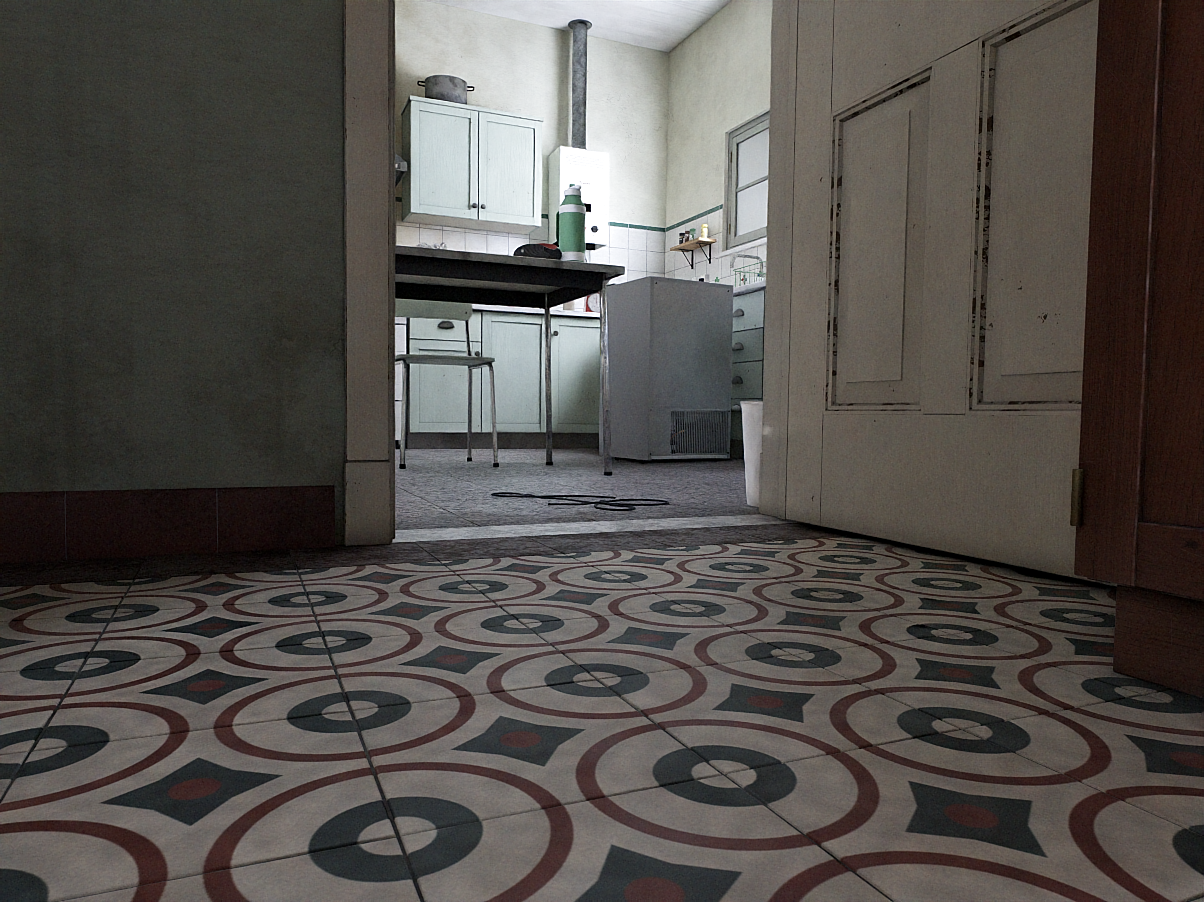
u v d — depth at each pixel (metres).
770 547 1.421
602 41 5.940
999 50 1.246
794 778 0.513
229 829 0.442
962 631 0.874
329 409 1.365
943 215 1.331
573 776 0.512
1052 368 1.158
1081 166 1.115
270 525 1.324
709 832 0.445
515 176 5.428
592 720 0.607
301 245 1.335
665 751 0.552
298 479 1.352
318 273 1.347
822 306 1.616
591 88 5.926
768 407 1.869
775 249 1.839
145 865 0.406
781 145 1.815
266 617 0.895
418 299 3.350
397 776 0.509
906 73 1.404
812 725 0.602
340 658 0.750
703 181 5.718
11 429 1.191
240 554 1.283
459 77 5.545
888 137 1.452
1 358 1.182
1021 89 1.200
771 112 1.848
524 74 5.723
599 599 1.003
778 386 1.833
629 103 6.050
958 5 1.300
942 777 0.518
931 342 1.357
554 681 0.693
